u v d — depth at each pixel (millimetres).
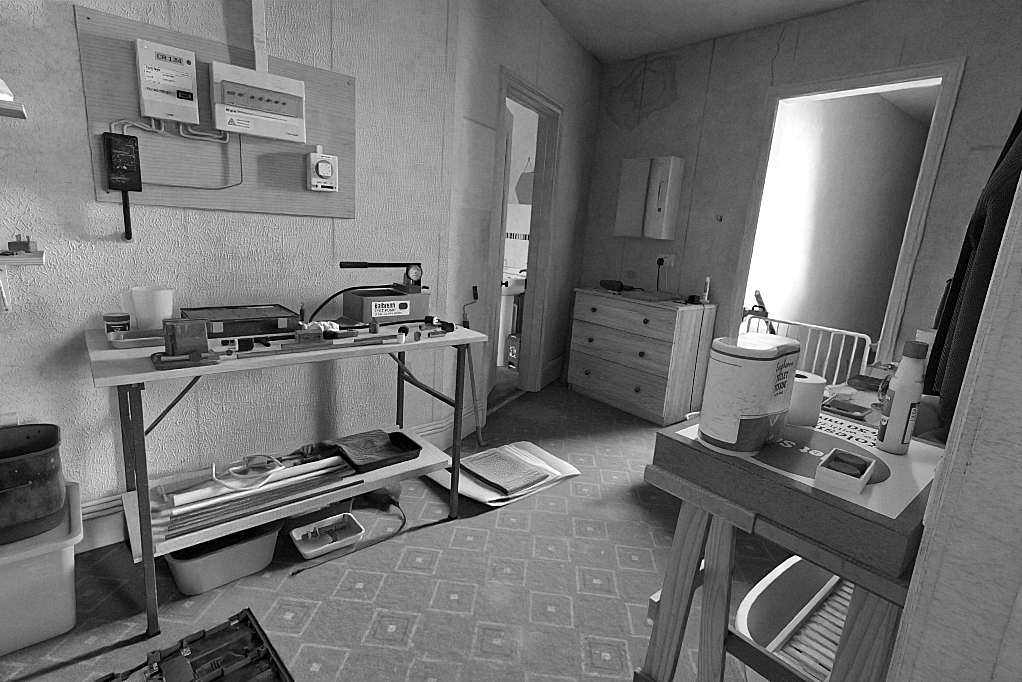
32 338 1672
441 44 2360
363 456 2182
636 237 4065
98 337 1640
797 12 2999
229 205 1931
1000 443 530
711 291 3625
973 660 563
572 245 4222
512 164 4655
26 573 1428
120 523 1914
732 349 922
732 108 3412
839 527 804
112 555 1859
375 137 2250
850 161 4413
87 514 1850
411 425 2686
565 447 3004
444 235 2577
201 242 1912
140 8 1677
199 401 2017
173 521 1660
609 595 1819
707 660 1349
